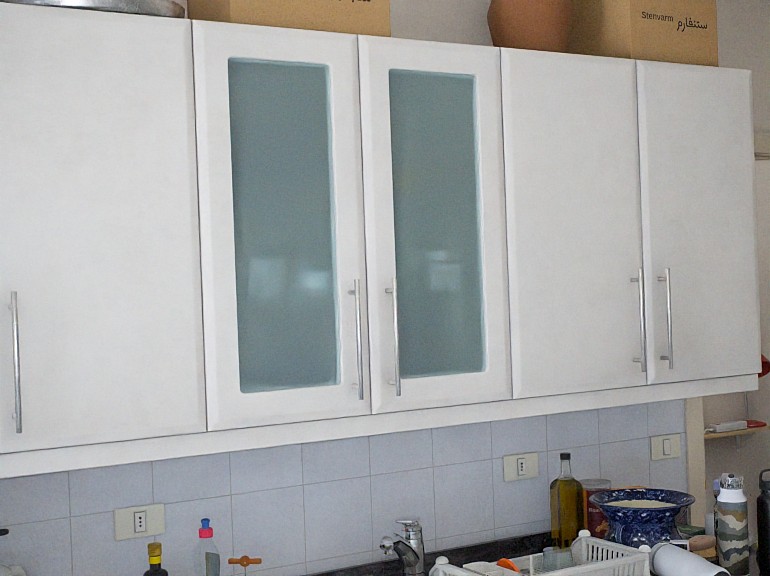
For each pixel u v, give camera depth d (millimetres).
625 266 3083
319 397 2602
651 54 3189
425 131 2769
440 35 3215
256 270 2536
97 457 2360
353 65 2660
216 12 2628
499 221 2869
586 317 3010
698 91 3232
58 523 2644
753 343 3334
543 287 2938
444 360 2790
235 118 2514
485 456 3267
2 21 2253
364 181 2677
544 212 2943
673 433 3646
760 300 5942
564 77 2982
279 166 2568
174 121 2433
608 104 3059
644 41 3176
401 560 2966
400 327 2726
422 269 2760
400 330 2726
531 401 2940
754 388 3364
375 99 2688
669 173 3170
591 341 3018
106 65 2359
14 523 2593
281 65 2573
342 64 2644
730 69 3305
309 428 2612
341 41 2643
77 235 2323
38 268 2283
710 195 3251
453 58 2803
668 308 3111
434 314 2776
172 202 2428
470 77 2840
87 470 2680
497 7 3092
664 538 3099
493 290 2857
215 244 2477
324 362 2620
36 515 2619
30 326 2273
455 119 2815
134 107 2388
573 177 2994
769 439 5964
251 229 2531
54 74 2304
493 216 2859
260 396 2527
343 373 2636
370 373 2682
